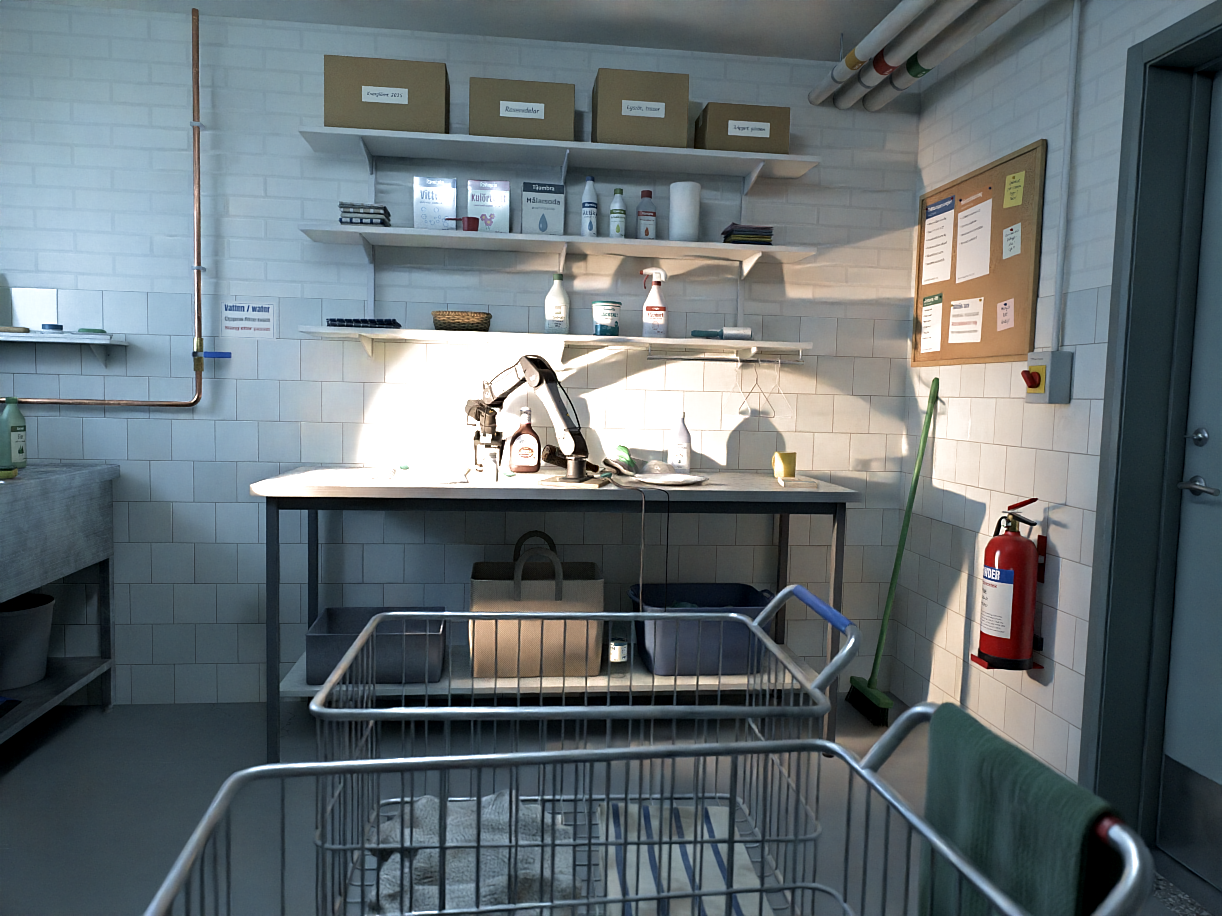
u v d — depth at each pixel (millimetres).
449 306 3195
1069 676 2409
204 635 3181
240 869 2111
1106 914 573
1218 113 2151
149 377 3090
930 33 2608
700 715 1015
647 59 3215
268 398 3144
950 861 705
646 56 3214
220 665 3196
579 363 3268
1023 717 2618
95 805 2410
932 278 3195
